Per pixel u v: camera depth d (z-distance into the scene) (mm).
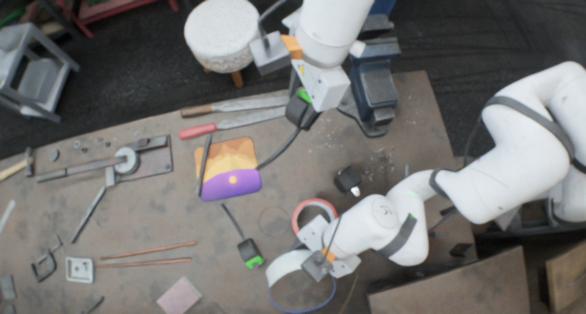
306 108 509
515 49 1876
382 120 724
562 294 481
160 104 1763
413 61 1828
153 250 735
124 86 1796
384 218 451
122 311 705
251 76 1799
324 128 817
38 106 1499
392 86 707
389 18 1905
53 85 1647
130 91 1787
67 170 739
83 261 731
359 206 471
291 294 722
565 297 479
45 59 1712
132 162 754
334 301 717
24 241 740
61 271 724
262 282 729
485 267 486
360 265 737
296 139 810
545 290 553
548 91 316
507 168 318
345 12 290
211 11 1413
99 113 1756
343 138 811
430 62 1828
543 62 1861
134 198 775
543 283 562
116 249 743
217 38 1386
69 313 696
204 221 762
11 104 1523
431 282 483
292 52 357
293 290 724
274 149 804
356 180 726
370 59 687
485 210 353
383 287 653
